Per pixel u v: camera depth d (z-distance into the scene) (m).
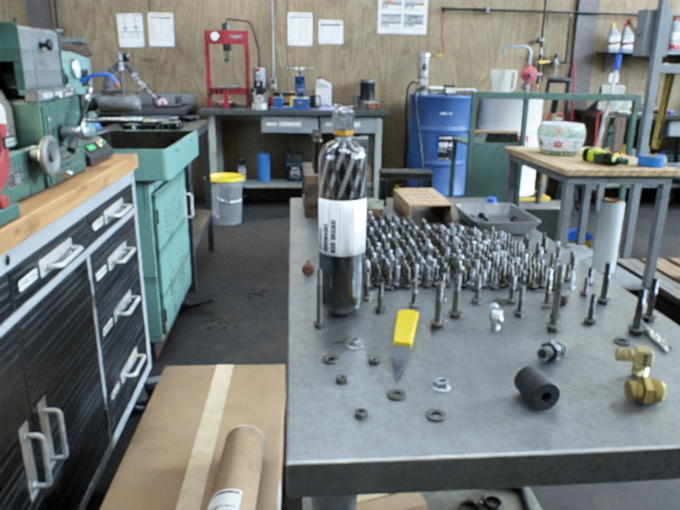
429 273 1.058
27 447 1.188
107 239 1.733
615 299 0.978
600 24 5.624
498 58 5.647
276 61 5.500
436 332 0.846
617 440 0.601
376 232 1.249
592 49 5.659
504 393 0.688
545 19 5.572
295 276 1.065
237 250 4.219
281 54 5.484
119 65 4.799
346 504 0.614
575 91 5.767
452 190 4.042
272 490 1.233
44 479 1.272
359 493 0.578
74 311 1.465
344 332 0.842
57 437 1.347
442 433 0.610
